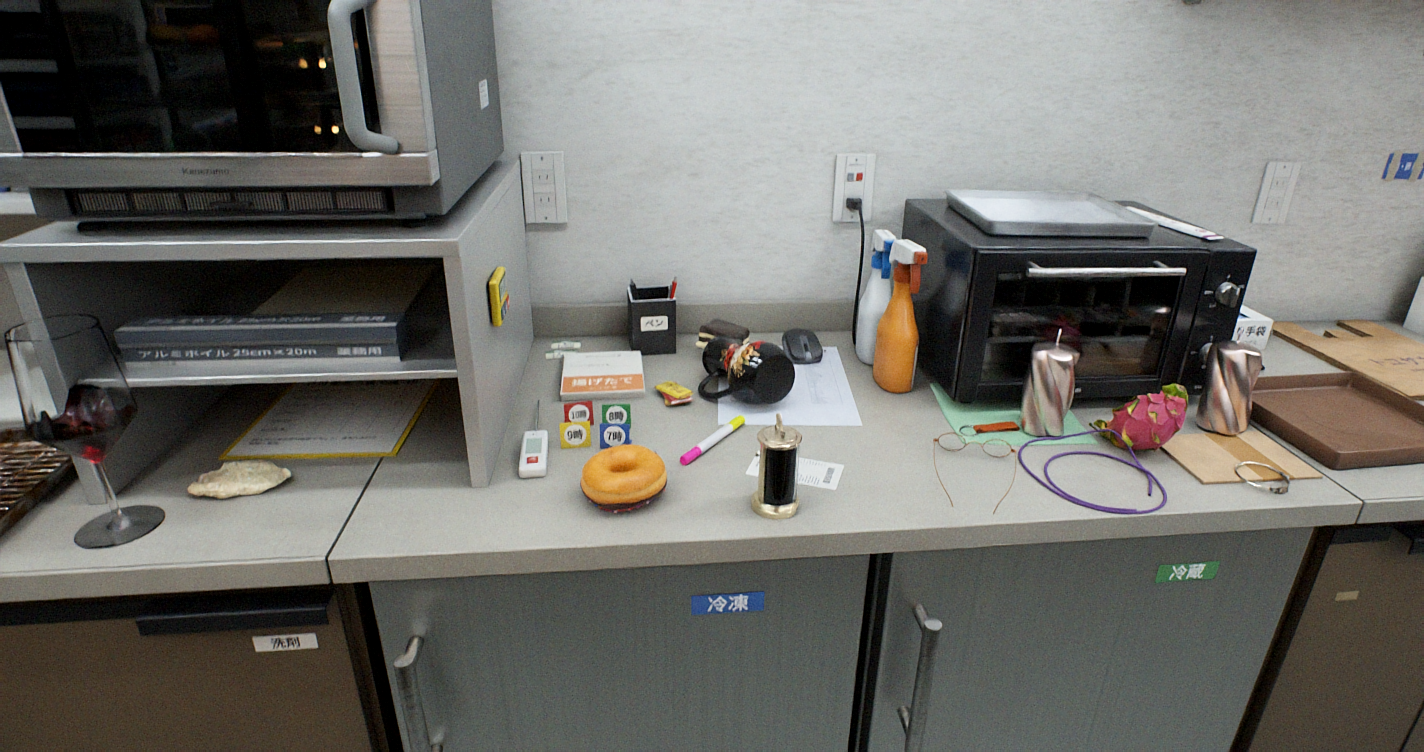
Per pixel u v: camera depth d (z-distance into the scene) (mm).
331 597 904
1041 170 1450
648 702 1036
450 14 926
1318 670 1192
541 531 912
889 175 1419
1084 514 973
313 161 809
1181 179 1492
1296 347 1511
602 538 903
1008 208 1300
